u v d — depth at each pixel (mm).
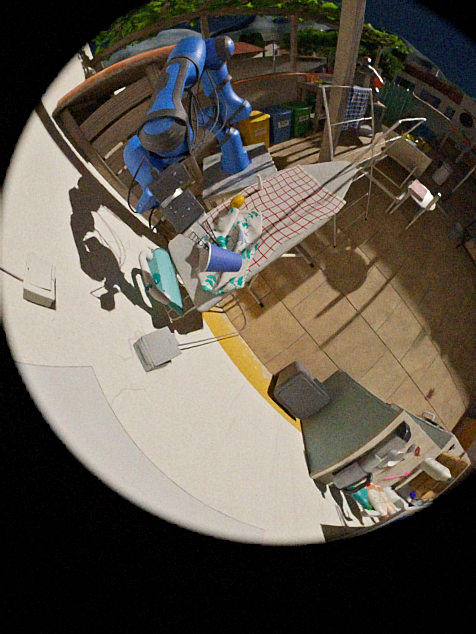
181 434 174
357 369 1113
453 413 636
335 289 1377
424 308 1271
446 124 2192
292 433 524
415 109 2734
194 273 536
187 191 321
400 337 1188
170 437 144
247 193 659
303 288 1383
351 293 1361
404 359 1101
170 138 194
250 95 1561
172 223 313
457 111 1533
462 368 908
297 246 1523
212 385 452
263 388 786
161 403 211
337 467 246
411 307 1286
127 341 258
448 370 955
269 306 1330
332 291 1371
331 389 904
